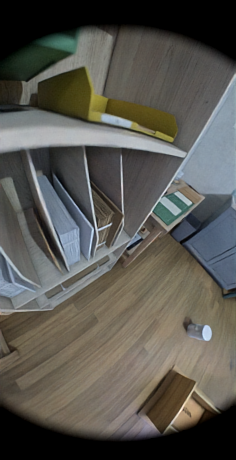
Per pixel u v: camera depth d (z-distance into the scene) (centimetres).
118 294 96.3
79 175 27.4
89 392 47.0
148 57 17.0
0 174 33.0
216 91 13.5
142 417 38.9
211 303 111.9
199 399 42.1
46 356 55.0
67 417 32.7
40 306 50.4
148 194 40.3
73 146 24.1
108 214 33.0
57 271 39.8
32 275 30.5
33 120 8.2
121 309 89.1
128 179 44.5
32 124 7.0
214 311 106.1
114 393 49.2
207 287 124.8
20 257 27.4
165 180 33.3
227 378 59.1
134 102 27.7
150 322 87.5
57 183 36.9
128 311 89.4
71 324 72.9
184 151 25.1
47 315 71.6
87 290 91.5
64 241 28.0
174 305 101.8
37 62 6.6
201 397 38.7
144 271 117.0
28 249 41.0
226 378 59.2
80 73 8.6
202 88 14.9
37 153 37.4
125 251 103.9
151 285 109.4
